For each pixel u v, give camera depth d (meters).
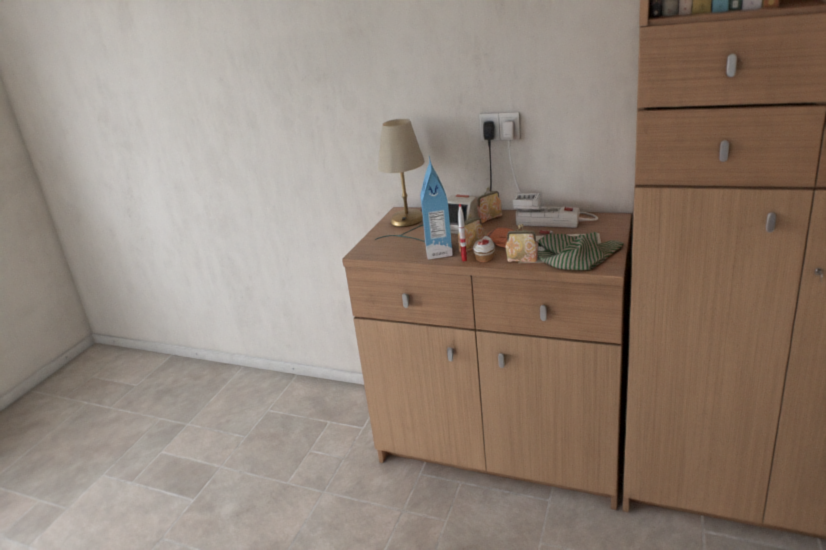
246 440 2.429
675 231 1.481
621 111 1.827
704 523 1.827
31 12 2.546
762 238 1.411
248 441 2.422
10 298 2.857
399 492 2.091
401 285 1.853
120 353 3.164
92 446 2.513
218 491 2.198
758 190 1.374
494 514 1.958
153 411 2.678
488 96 1.961
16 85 2.754
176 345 3.059
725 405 1.612
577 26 1.778
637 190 1.476
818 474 1.591
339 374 2.691
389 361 1.993
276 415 2.547
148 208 2.748
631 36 1.735
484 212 1.990
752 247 1.428
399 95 2.075
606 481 1.858
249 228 2.566
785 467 1.618
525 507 1.967
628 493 1.845
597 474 1.860
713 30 1.283
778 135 1.315
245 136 2.384
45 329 3.032
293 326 2.697
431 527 1.944
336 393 2.632
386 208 2.273
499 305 1.752
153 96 2.479
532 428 1.883
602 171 1.920
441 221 1.765
